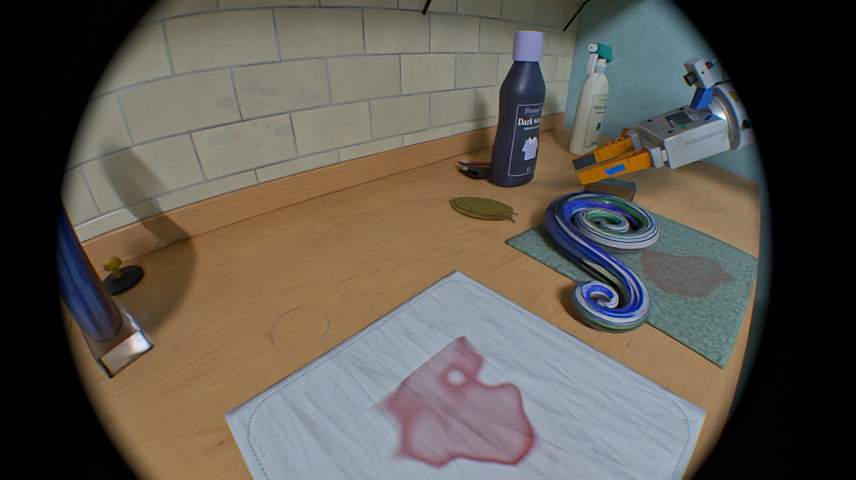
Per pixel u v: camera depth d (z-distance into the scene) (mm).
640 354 260
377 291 343
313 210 520
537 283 348
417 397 237
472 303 323
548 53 835
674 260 370
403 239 435
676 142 328
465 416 223
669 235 422
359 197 560
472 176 638
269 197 507
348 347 278
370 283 355
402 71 575
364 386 245
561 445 201
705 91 320
